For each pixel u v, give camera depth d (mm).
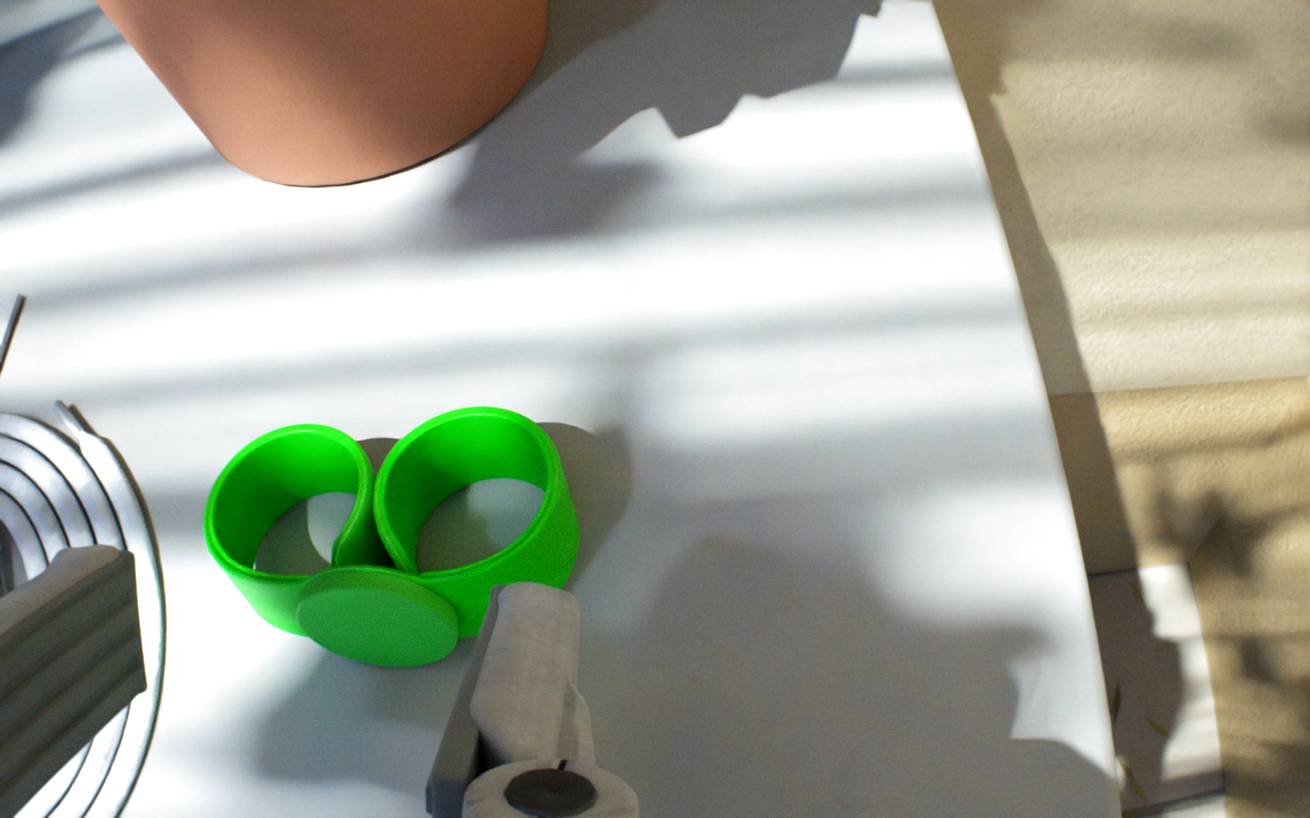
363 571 194
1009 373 235
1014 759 191
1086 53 523
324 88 253
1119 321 721
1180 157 583
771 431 234
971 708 197
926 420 231
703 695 206
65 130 329
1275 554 853
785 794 193
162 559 236
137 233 294
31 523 246
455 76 270
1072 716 193
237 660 221
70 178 314
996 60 531
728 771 197
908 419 232
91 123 328
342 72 249
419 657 211
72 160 319
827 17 305
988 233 256
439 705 211
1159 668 1024
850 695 202
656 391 243
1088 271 676
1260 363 764
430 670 215
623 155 283
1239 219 625
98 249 294
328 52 242
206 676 219
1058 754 190
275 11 226
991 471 223
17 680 126
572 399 245
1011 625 205
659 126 288
